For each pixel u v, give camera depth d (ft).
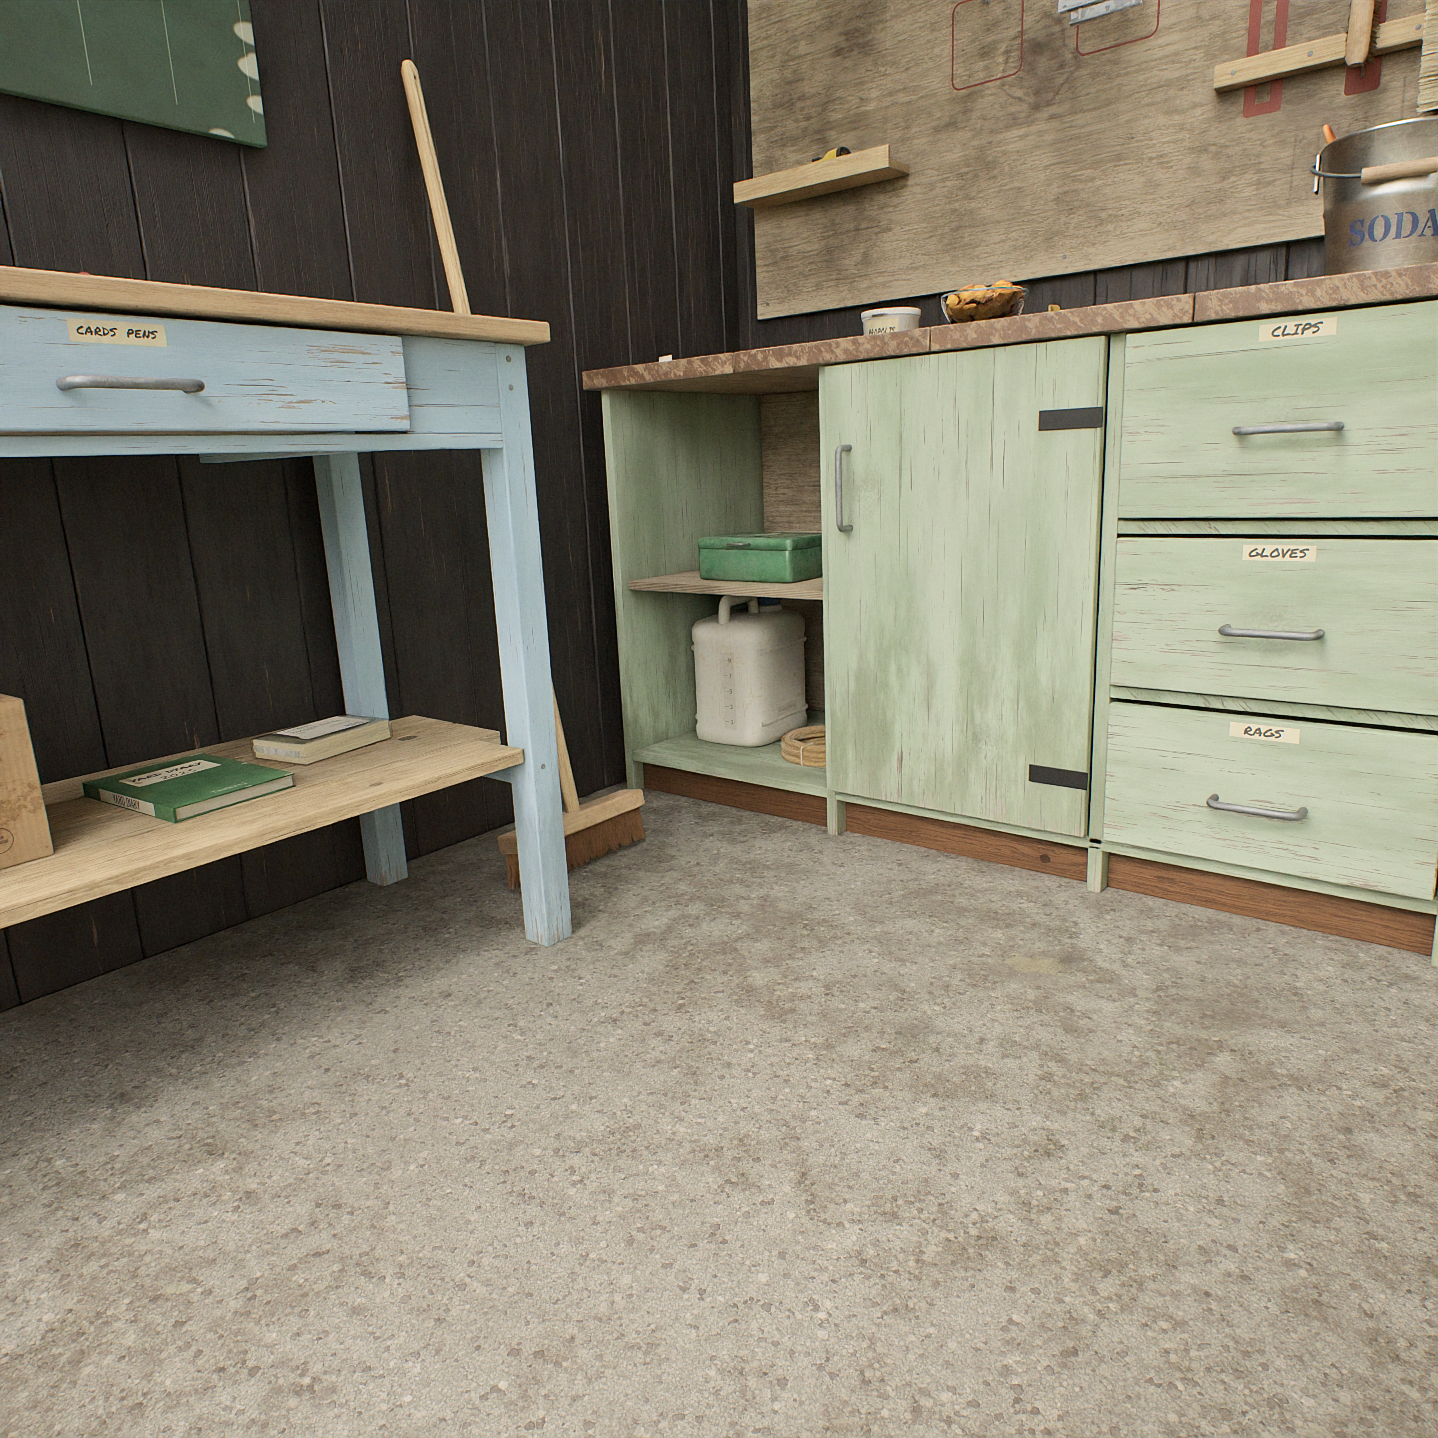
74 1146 3.591
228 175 4.895
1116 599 4.857
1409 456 4.042
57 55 4.238
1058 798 5.242
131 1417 2.531
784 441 7.821
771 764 6.742
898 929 4.971
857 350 5.382
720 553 6.704
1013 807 5.408
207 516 4.997
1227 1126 3.432
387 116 5.492
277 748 4.663
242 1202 3.273
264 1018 4.398
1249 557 4.467
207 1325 2.799
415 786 4.279
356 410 3.779
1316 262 5.585
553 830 4.875
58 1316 2.851
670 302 7.339
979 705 5.408
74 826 3.893
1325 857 4.527
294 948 5.049
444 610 6.130
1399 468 4.070
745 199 7.281
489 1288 2.884
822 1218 3.095
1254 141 5.574
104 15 4.352
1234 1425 2.386
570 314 6.641
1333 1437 2.347
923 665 5.565
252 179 4.986
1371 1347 2.575
